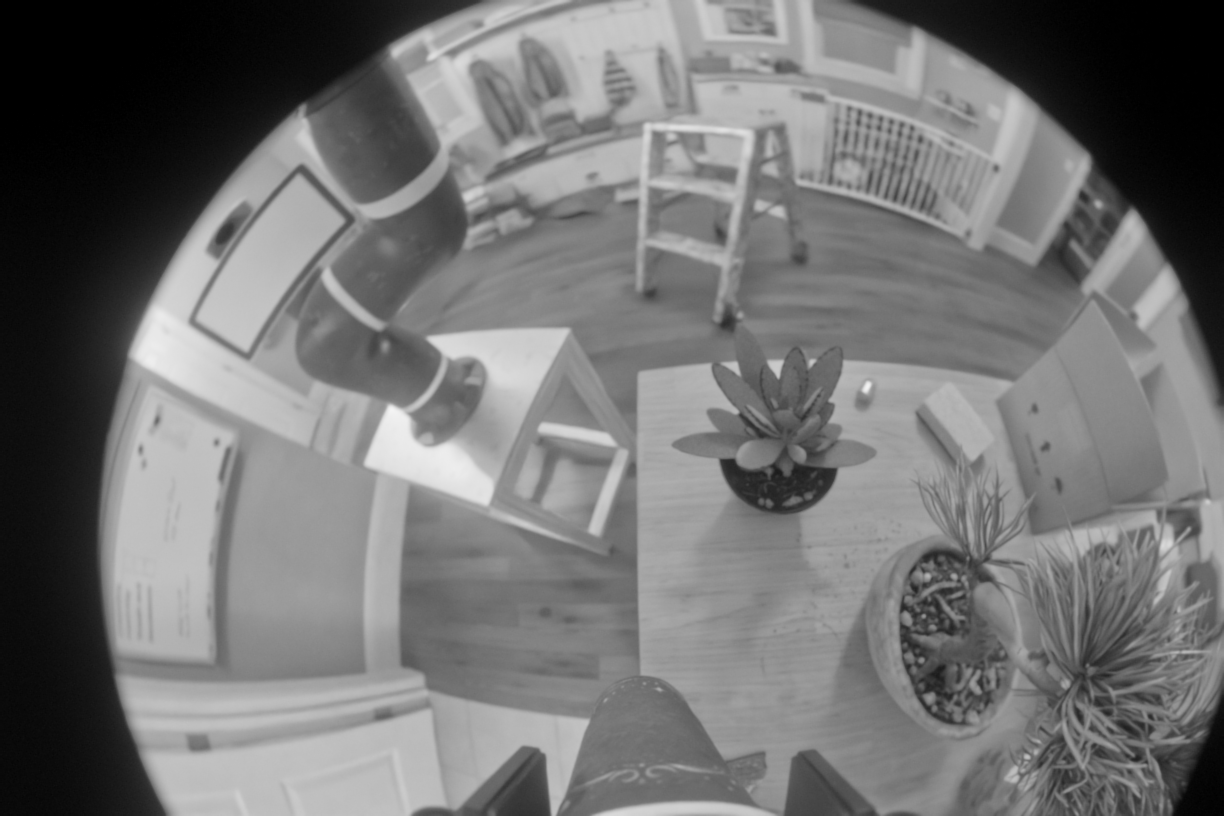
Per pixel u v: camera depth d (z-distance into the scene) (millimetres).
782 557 294
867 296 1142
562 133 1034
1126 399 80
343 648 917
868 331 1112
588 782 83
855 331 1121
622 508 1137
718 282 1036
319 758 541
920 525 276
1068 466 179
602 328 1299
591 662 1066
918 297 1105
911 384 299
